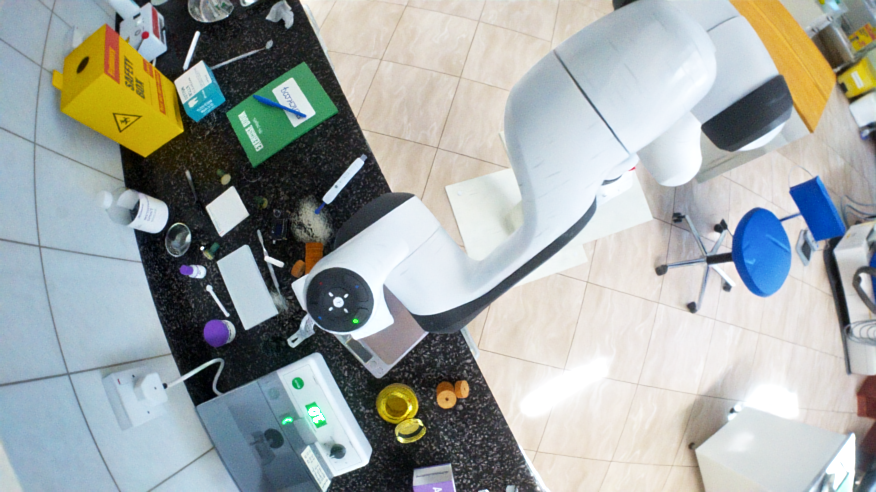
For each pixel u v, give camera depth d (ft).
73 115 1.451
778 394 4.920
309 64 2.364
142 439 1.320
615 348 5.006
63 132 1.452
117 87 1.536
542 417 4.866
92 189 1.657
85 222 1.524
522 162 0.925
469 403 2.110
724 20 0.689
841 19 4.844
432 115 5.377
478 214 5.158
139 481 1.145
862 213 5.154
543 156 0.878
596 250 5.178
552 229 1.022
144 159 2.258
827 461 2.350
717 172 4.804
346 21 5.587
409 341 2.098
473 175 5.272
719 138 0.863
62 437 0.866
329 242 2.211
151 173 2.245
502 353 4.973
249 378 2.094
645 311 5.082
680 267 5.178
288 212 2.181
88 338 1.276
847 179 5.589
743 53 0.683
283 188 2.247
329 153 2.281
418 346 2.147
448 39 5.565
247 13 2.428
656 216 5.270
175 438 1.557
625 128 0.762
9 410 0.665
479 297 1.270
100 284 1.508
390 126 5.341
